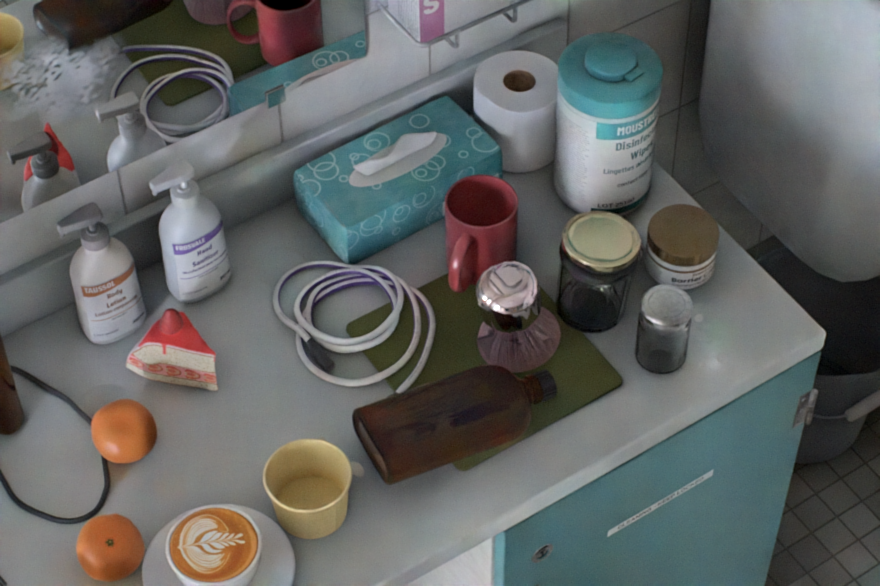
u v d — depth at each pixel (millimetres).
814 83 2251
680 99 2586
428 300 2124
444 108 2233
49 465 1989
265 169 2169
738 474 2210
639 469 2050
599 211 2060
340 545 1923
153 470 1984
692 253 2089
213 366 2020
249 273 2159
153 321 2115
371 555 1914
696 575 2342
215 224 2063
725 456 2156
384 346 2082
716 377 2055
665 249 2093
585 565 2135
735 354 2075
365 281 2140
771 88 2337
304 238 2192
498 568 2037
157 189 1993
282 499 1950
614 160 2125
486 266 2111
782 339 2088
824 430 2867
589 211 2059
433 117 2224
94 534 1875
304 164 2202
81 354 2085
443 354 2074
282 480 1952
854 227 2354
